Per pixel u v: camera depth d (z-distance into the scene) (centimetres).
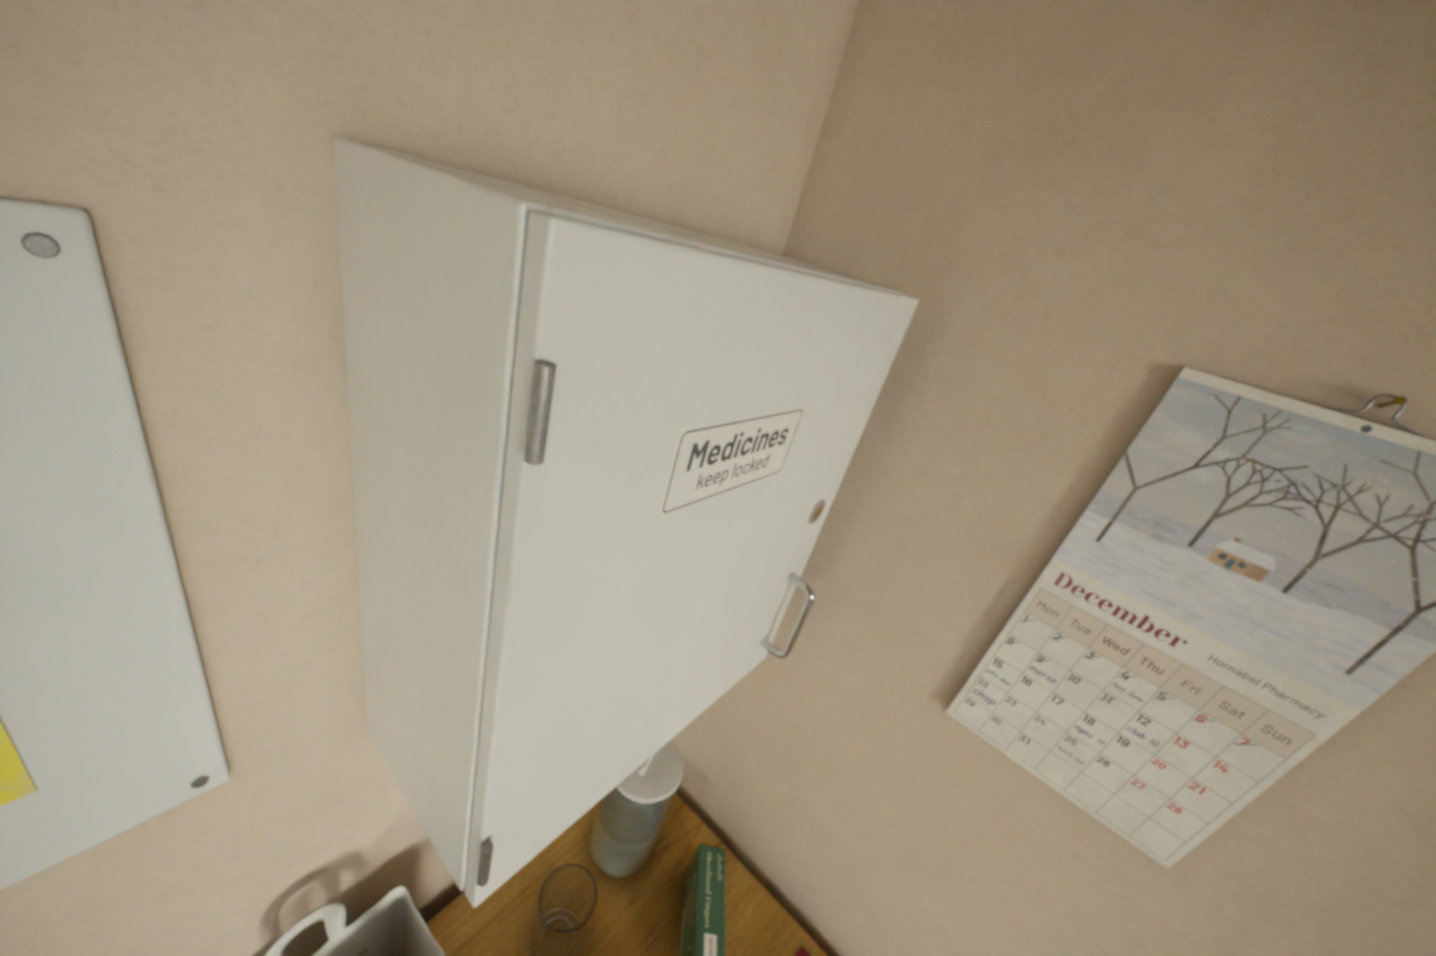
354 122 26.2
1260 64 34.9
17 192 19.8
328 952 50.9
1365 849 39.3
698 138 42.8
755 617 54.8
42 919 33.0
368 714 44.2
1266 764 41.2
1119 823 48.6
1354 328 34.7
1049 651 49.4
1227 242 37.5
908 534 56.8
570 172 35.9
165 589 28.9
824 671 67.5
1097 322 43.0
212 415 27.4
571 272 18.3
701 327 25.2
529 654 27.3
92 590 26.5
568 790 39.4
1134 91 39.0
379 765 49.4
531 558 23.8
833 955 76.7
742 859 85.4
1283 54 34.2
